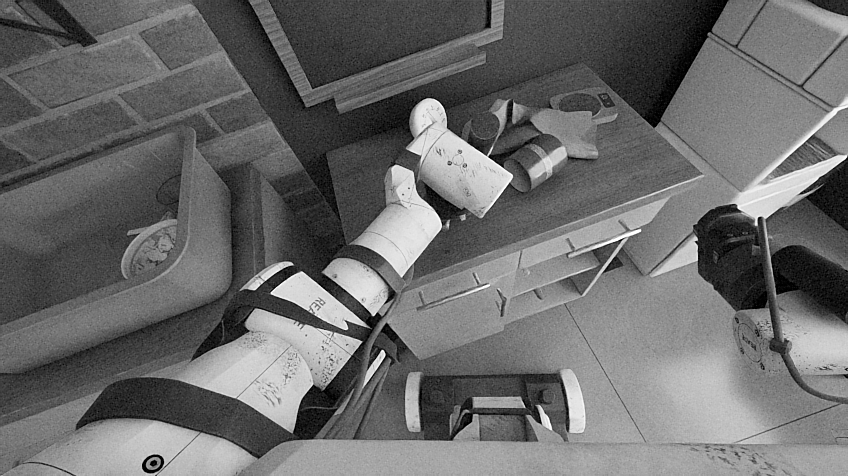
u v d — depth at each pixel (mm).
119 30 528
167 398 168
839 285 281
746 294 365
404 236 341
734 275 387
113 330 570
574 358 1273
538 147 615
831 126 870
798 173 864
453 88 793
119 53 550
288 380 232
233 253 653
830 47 615
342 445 75
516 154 621
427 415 1081
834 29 603
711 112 868
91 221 725
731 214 439
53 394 566
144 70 580
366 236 343
